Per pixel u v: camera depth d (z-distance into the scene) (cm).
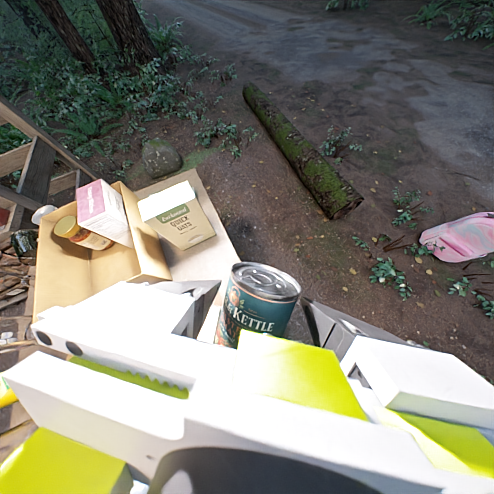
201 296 7.9
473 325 103.6
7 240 129.5
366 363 5.2
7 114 90.9
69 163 126.1
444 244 114.3
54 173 231.6
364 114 214.7
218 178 189.9
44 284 33.8
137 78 300.6
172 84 296.6
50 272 36.2
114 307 5.5
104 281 44.5
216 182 187.4
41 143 104.8
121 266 46.0
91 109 268.0
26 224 75.9
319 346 8.4
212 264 43.9
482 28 267.2
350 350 6.1
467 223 100.1
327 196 138.6
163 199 30.8
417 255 121.1
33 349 39.0
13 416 33.2
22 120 95.7
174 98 293.6
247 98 244.6
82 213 33.7
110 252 48.5
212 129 217.5
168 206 29.9
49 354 38.1
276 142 196.6
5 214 68.7
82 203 35.0
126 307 5.6
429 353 5.5
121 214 38.8
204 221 38.5
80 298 39.8
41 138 106.5
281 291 10.9
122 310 5.4
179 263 45.0
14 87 406.7
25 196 78.7
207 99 278.2
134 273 44.6
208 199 54.1
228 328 11.4
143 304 5.8
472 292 112.1
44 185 94.0
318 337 8.8
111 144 240.6
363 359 5.4
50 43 404.2
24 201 77.2
